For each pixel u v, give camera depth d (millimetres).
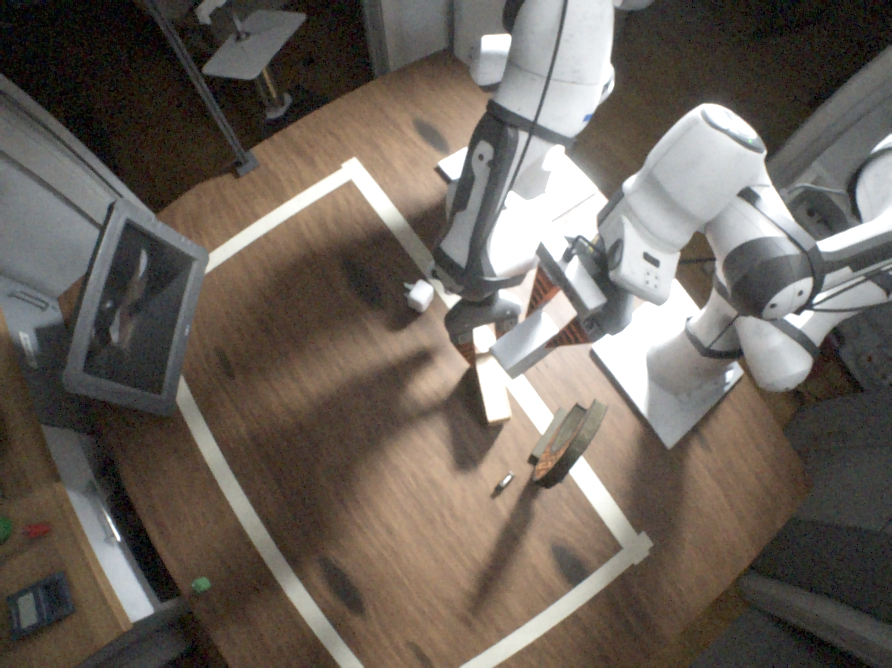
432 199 1044
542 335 592
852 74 2024
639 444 895
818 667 1425
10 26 2426
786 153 1519
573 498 870
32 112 919
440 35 1488
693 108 2162
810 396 1731
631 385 911
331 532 856
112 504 1244
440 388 930
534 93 430
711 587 806
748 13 2442
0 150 840
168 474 882
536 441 900
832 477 1087
